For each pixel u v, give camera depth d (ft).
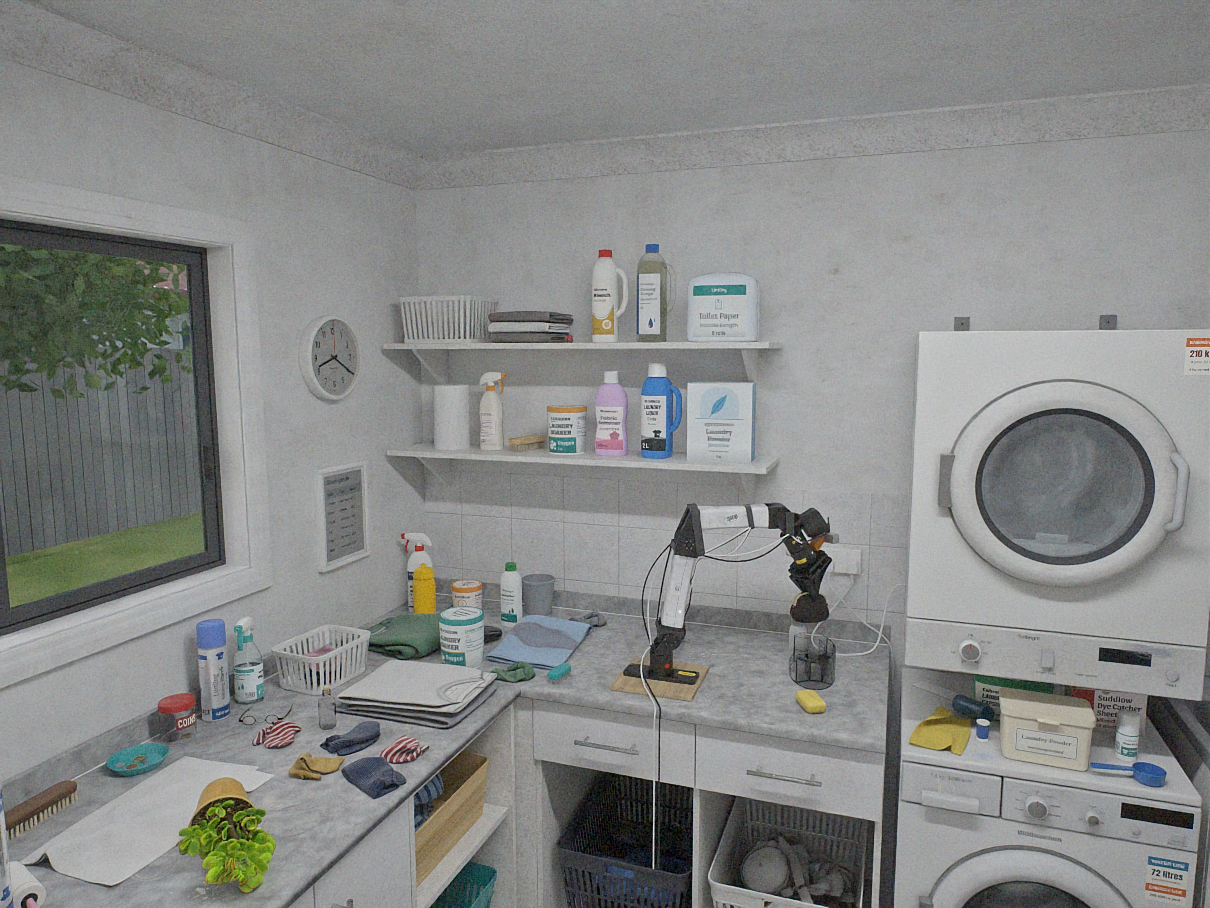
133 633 6.044
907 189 7.624
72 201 5.470
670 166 8.311
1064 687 7.509
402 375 9.272
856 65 6.100
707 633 8.472
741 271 8.229
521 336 8.270
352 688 6.758
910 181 7.608
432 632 8.107
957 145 7.412
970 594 6.191
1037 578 5.887
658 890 7.192
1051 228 7.266
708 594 8.738
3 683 5.171
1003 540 5.967
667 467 7.845
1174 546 5.701
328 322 7.922
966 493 5.971
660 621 7.286
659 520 8.827
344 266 8.237
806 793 6.480
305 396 7.774
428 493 9.776
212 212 6.647
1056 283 7.303
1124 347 5.662
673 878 7.099
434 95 6.803
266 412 7.304
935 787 6.258
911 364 7.792
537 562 9.389
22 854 4.796
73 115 5.513
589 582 9.196
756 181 8.076
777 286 8.127
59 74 5.383
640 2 4.977
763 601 8.544
